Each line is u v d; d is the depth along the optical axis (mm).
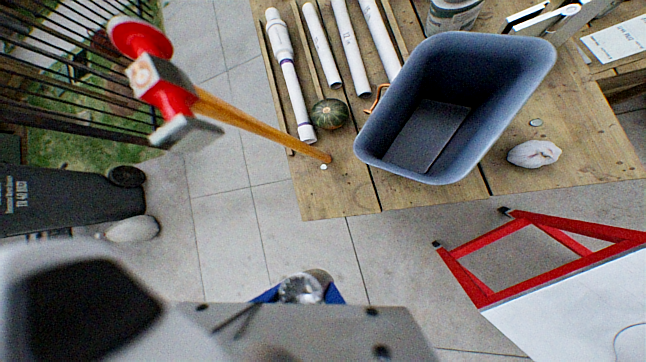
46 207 1268
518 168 302
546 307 407
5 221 1117
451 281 949
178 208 1655
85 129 1251
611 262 379
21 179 1215
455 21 307
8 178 1172
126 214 1670
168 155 1746
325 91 425
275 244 1304
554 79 294
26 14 3148
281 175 1323
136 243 1821
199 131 100
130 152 1960
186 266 1577
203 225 1542
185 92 115
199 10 1730
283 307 111
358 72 375
